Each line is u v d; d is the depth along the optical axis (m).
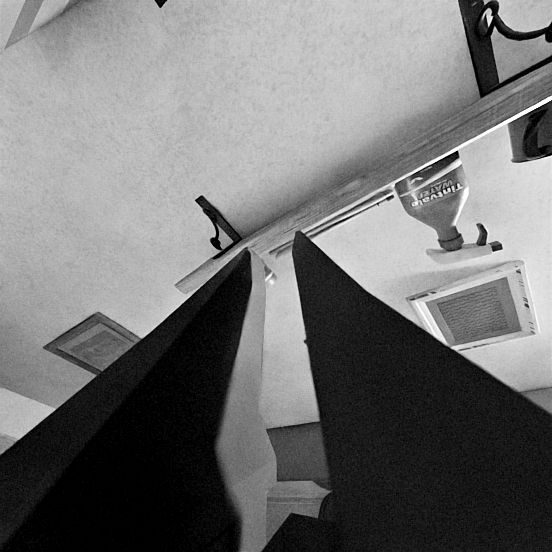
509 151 0.334
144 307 0.630
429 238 0.427
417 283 0.490
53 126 0.376
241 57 0.302
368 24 0.273
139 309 0.637
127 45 0.307
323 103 0.323
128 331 0.699
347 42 0.284
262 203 0.419
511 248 0.422
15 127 0.383
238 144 0.365
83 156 0.401
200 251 0.498
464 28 0.266
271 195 0.408
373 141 0.344
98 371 0.863
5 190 0.457
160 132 0.366
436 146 0.213
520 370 0.628
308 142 0.353
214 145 0.369
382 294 0.518
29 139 0.393
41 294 0.642
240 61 0.305
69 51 0.317
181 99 0.337
